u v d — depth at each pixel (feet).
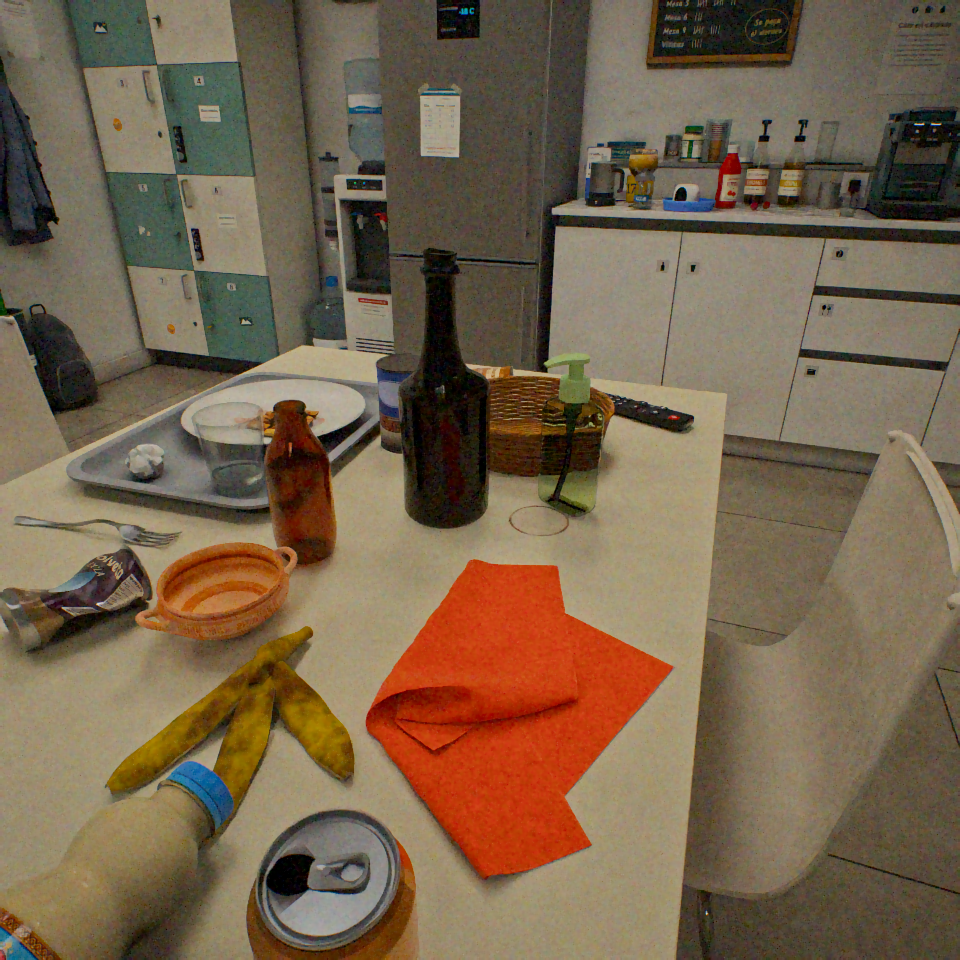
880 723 2.088
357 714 1.587
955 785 4.257
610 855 1.278
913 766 4.384
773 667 3.166
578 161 9.252
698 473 2.730
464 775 1.425
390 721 1.551
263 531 2.319
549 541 2.268
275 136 9.958
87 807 1.366
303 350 4.272
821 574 6.306
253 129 9.495
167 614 1.705
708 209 7.632
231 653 1.773
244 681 1.575
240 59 9.052
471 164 7.803
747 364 7.997
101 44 9.581
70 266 10.249
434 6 7.234
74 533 2.303
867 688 2.391
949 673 5.147
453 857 1.274
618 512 2.444
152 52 9.368
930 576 2.046
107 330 11.054
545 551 2.213
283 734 1.534
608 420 2.708
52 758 1.472
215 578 1.946
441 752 1.478
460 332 8.754
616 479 2.680
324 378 3.556
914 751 4.491
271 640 1.819
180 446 2.917
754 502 7.544
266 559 1.934
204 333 11.167
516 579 2.061
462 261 8.337
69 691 1.650
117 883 1.035
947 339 7.188
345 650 1.784
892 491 2.523
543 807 1.360
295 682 1.598
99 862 1.044
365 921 0.819
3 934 0.926
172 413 3.102
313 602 1.967
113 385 10.989
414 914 0.881
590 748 1.496
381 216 9.462
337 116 10.400
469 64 7.359
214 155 9.716
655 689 1.662
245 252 10.231
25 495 2.544
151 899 1.055
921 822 4.026
